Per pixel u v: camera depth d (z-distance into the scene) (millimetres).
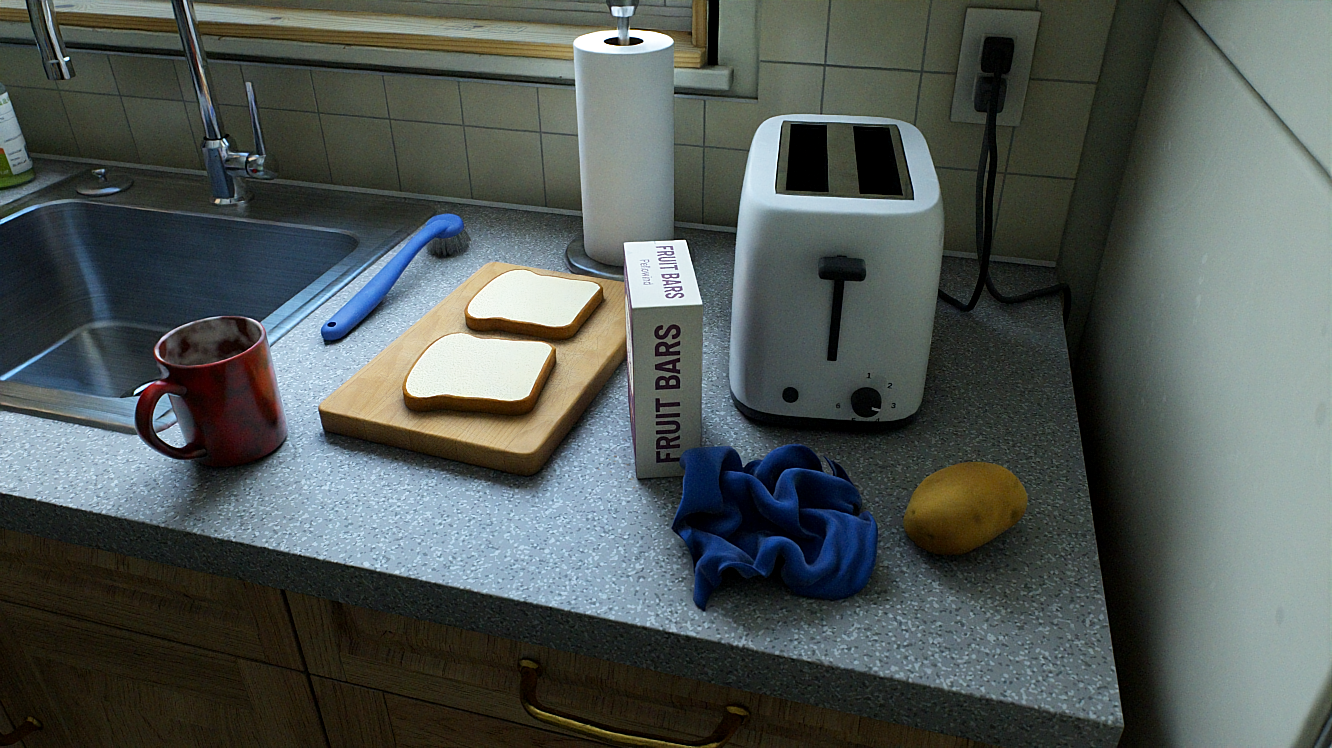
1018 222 1042
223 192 1196
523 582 645
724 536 658
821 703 603
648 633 613
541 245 1107
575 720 680
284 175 1271
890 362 747
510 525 694
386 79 1158
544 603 628
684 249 741
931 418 808
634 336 672
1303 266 489
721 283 1023
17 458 764
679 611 622
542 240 1119
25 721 985
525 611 634
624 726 734
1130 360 824
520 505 713
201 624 818
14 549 838
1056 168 1003
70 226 1239
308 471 748
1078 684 571
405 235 1127
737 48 1038
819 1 981
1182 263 708
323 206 1203
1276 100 562
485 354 831
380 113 1185
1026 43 944
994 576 648
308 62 1186
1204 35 752
